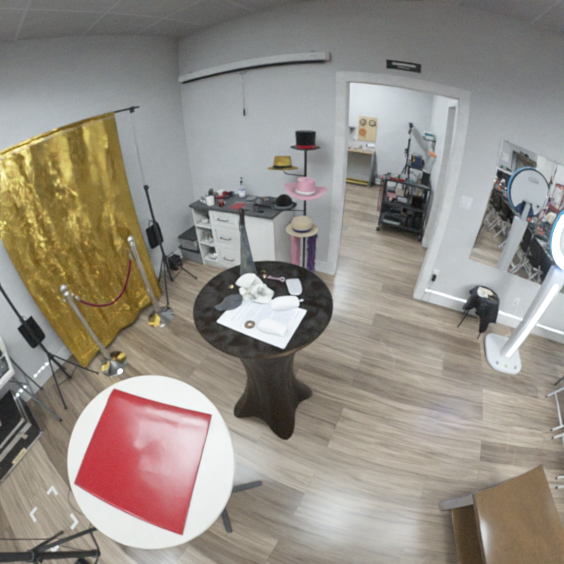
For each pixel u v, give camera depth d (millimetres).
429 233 3362
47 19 605
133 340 2243
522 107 1072
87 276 1806
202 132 2618
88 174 1538
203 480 533
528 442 1141
